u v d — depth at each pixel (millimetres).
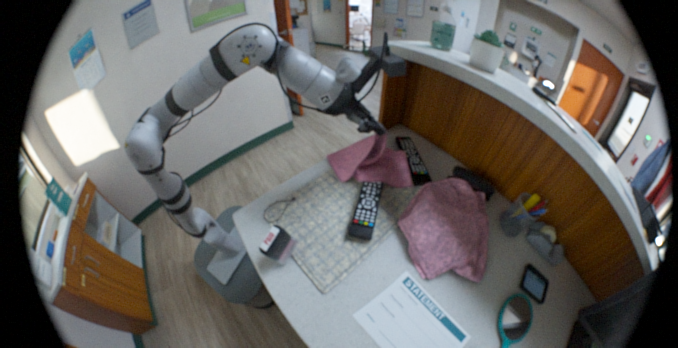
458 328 241
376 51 291
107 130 542
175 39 651
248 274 701
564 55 1220
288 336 738
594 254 163
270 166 1556
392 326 263
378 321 271
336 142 1755
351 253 359
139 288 582
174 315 666
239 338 685
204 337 633
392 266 342
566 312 161
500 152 404
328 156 536
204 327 678
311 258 351
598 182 113
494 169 443
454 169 447
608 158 133
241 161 1608
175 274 865
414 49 338
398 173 490
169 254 954
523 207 305
